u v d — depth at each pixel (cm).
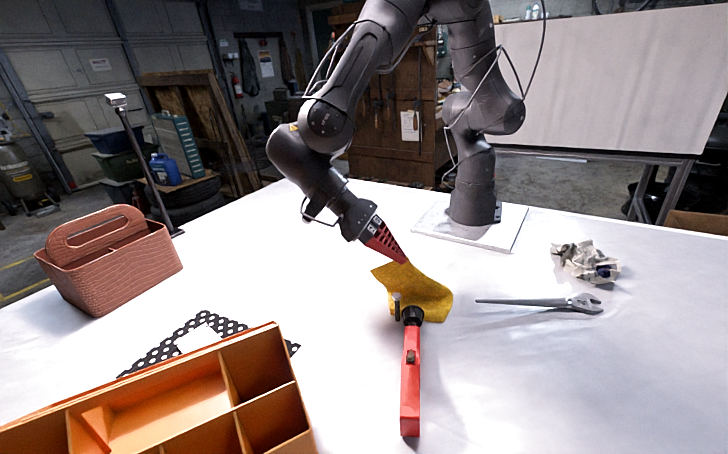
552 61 170.5
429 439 50.7
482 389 57.4
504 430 51.1
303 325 73.8
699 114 153.5
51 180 390.3
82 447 38.9
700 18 139.8
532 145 193.7
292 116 456.8
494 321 71.0
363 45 58.3
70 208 360.2
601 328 67.3
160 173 276.8
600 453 47.4
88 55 393.8
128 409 48.5
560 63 169.4
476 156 95.3
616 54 157.7
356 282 86.1
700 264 82.9
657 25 146.9
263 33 586.9
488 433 50.9
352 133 61.2
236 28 544.9
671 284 77.2
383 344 67.6
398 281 78.0
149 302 84.8
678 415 51.3
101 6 394.7
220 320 77.0
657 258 86.2
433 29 187.0
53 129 381.1
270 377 50.9
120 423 46.7
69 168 400.1
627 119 166.9
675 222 151.6
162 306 83.0
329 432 52.7
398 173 242.9
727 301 71.4
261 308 79.8
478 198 101.0
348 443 51.0
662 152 166.9
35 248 283.1
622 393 55.0
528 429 51.0
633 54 154.9
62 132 388.2
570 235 98.9
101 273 79.1
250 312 78.8
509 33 173.7
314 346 68.3
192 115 330.8
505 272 85.5
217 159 357.0
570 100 174.8
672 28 145.0
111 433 45.5
